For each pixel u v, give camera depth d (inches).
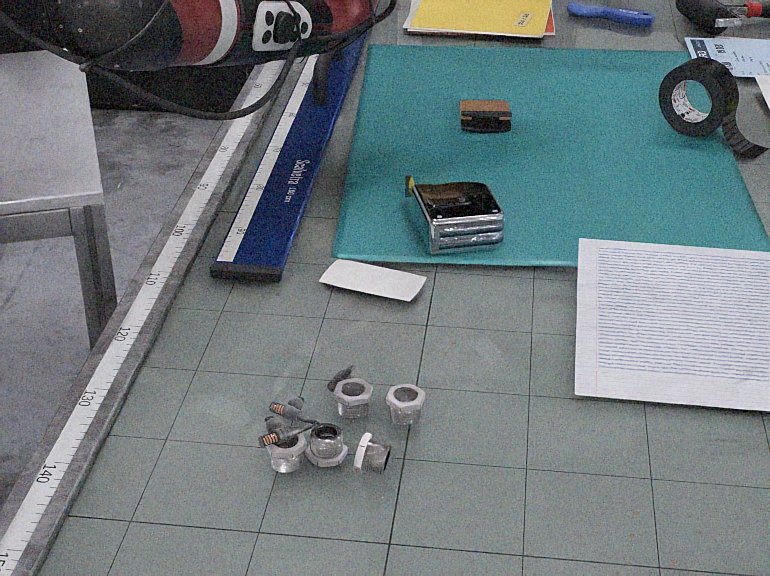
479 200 50.51
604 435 40.81
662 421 41.47
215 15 44.03
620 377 42.86
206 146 141.20
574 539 36.61
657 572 35.47
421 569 35.53
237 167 56.92
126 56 40.96
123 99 148.34
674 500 38.10
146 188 132.19
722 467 39.45
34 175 56.40
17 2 143.37
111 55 40.54
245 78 144.99
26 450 94.71
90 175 56.43
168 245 50.61
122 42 40.32
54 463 38.83
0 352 105.89
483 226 49.52
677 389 42.27
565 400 42.44
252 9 45.96
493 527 37.04
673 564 35.75
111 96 148.32
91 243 56.58
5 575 34.69
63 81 65.93
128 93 147.84
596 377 42.85
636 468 39.39
